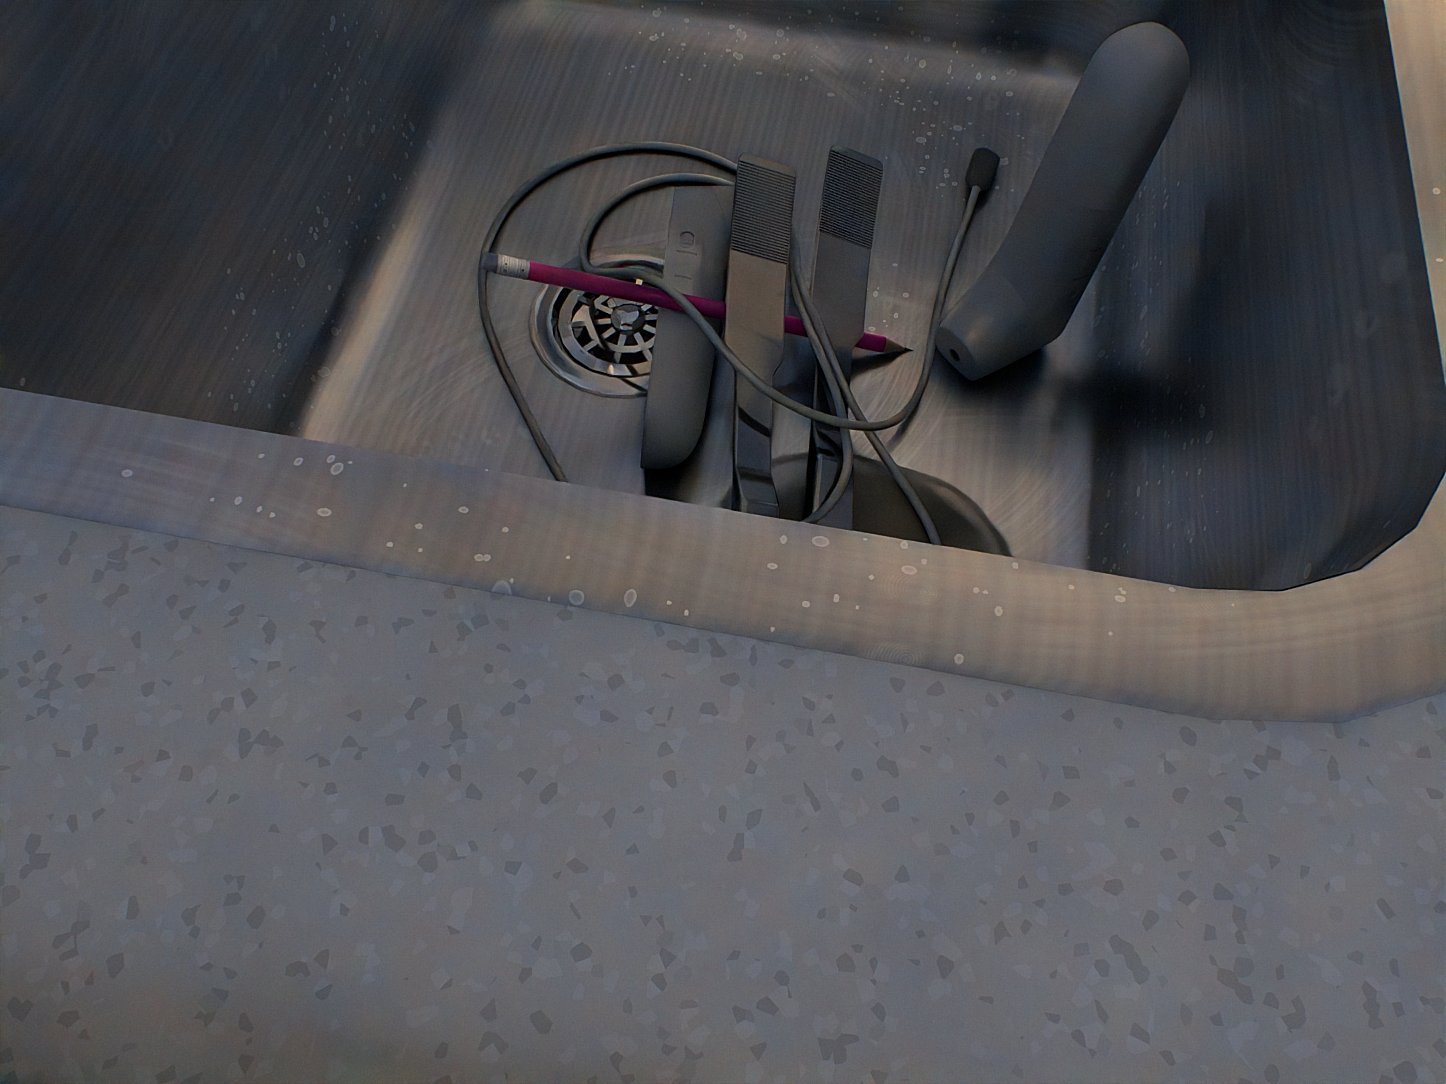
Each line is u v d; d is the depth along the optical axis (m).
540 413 0.468
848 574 0.206
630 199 0.530
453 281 0.503
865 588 0.204
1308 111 0.323
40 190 0.311
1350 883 0.182
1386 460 0.245
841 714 0.195
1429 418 0.232
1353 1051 0.170
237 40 0.389
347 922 0.177
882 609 0.203
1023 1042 0.170
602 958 0.175
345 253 0.481
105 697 0.195
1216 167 0.392
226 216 0.396
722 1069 0.167
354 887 0.179
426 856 0.182
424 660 0.199
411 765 0.189
